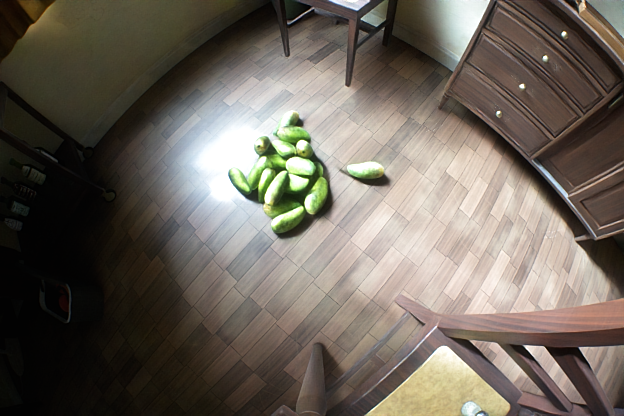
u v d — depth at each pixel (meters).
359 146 1.084
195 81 1.226
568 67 0.483
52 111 0.767
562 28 0.405
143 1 0.814
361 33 1.311
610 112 0.447
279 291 0.922
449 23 0.999
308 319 0.892
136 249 0.968
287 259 0.956
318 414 0.317
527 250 0.938
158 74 1.226
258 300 0.913
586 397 0.173
